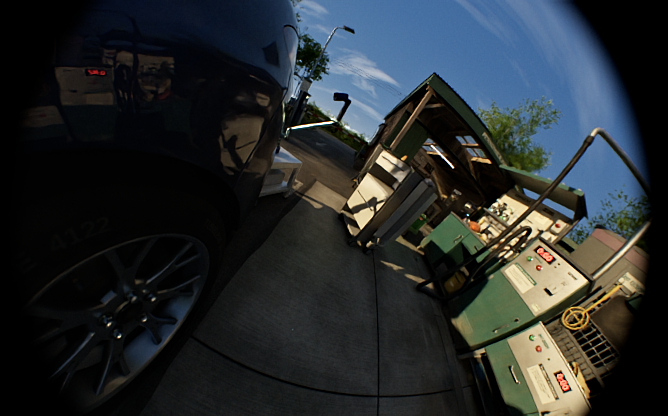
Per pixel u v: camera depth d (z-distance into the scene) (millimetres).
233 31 94
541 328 345
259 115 244
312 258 980
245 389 299
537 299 461
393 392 463
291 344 512
